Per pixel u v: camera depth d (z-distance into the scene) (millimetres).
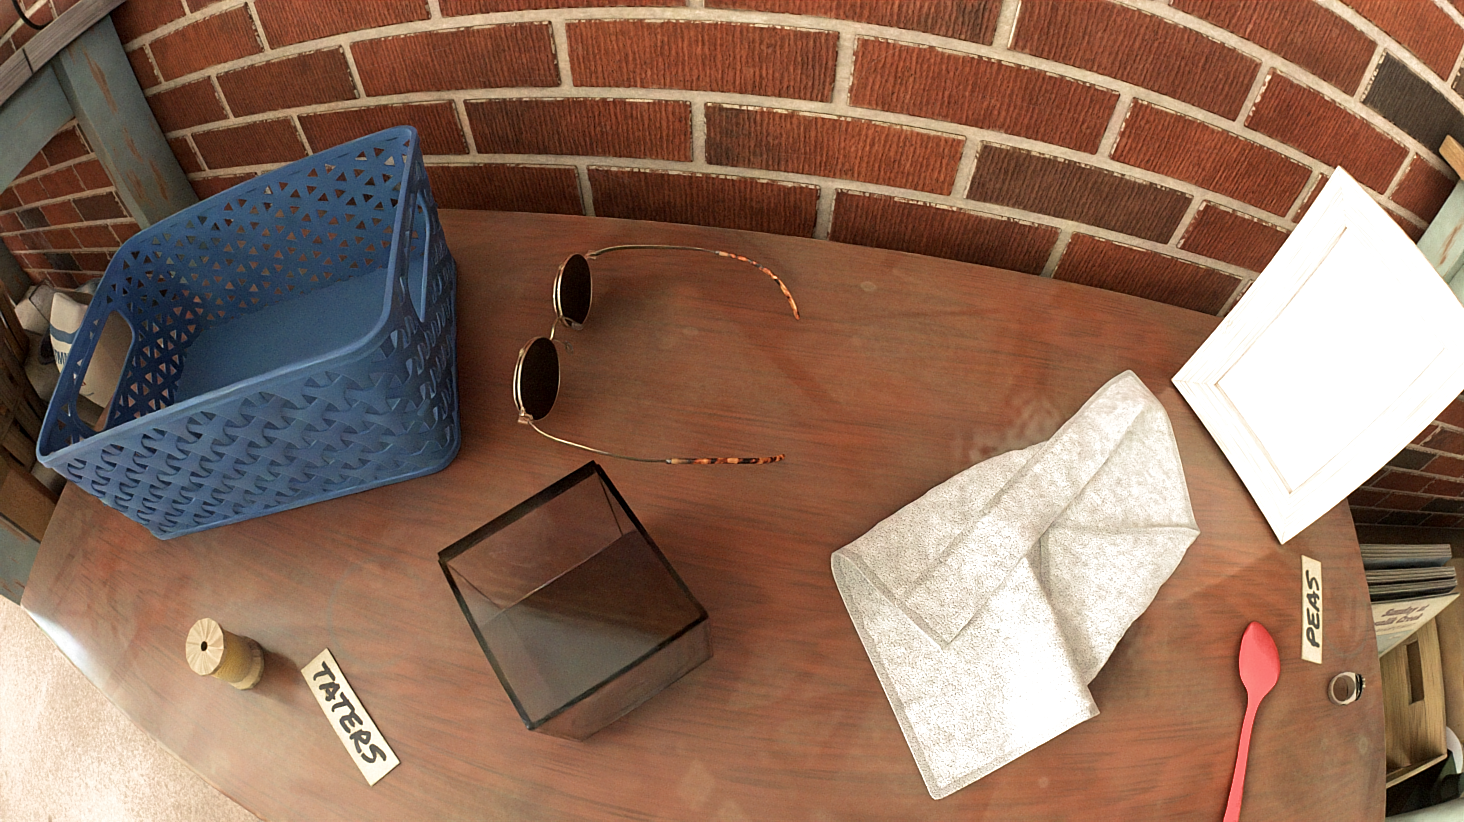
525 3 381
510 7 384
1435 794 303
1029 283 417
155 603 252
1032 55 358
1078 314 401
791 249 428
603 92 446
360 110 469
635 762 238
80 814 411
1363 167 317
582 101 451
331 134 493
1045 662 249
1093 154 408
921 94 404
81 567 253
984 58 370
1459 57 187
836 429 342
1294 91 300
